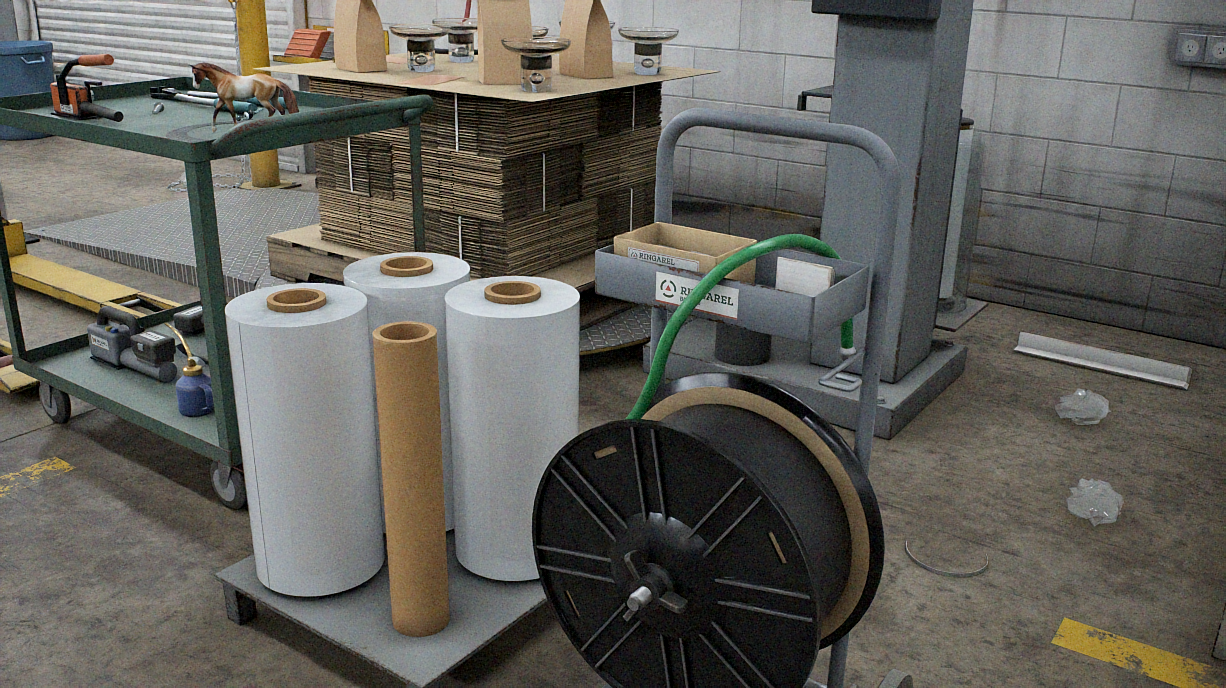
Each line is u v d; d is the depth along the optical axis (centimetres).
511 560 194.2
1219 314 347.4
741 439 145.2
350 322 177.9
